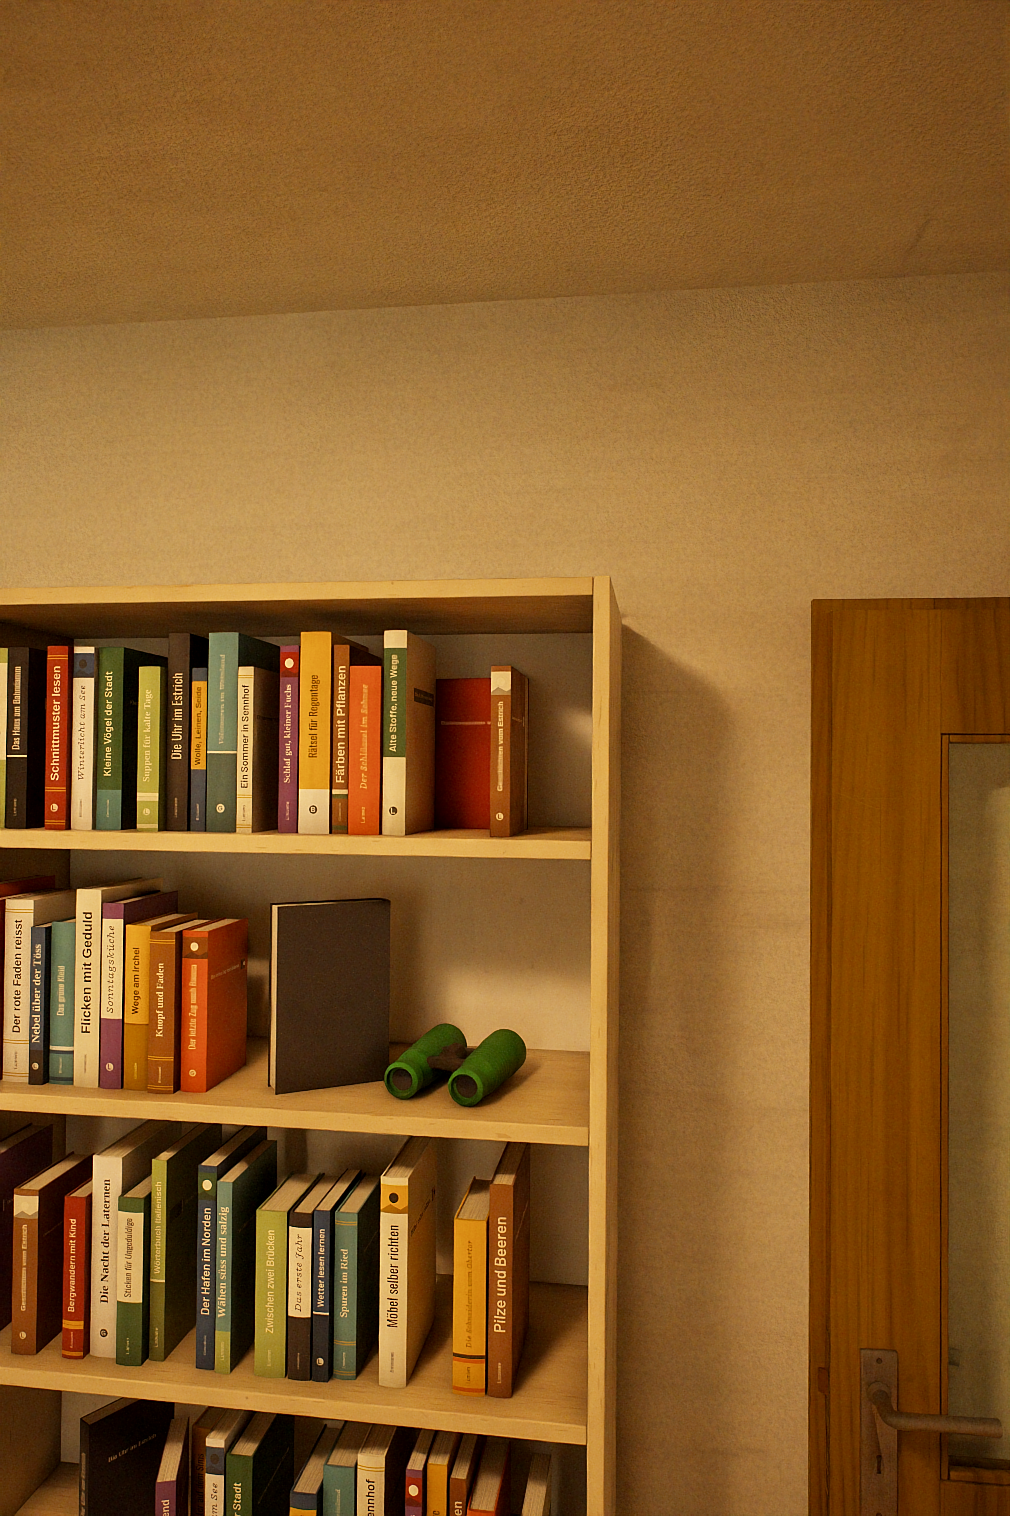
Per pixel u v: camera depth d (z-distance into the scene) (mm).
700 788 1401
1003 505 1350
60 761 1217
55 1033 1227
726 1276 1384
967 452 1358
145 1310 1199
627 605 1420
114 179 1163
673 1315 1393
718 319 1409
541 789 1408
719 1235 1386
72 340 1549
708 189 1173
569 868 1401
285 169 1141
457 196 1192
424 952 1428
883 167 1128
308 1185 1247
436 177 1154
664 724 1409
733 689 1397
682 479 1412
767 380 1398
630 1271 1402
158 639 1494
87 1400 1488
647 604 1416
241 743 1190
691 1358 1388
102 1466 1292
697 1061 1394
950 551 1359
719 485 1405
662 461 1417
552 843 1103
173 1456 1224
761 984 1384
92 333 1545
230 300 1460
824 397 1386
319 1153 1445
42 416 1554
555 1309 1323
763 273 1368
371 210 1223
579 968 1396
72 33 933
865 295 1381
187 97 1020
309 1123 1136
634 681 1416
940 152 1100
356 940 1238
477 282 1400
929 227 1250
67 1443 1492
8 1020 1237
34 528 1553
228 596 1162
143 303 1472
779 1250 1374
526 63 967
